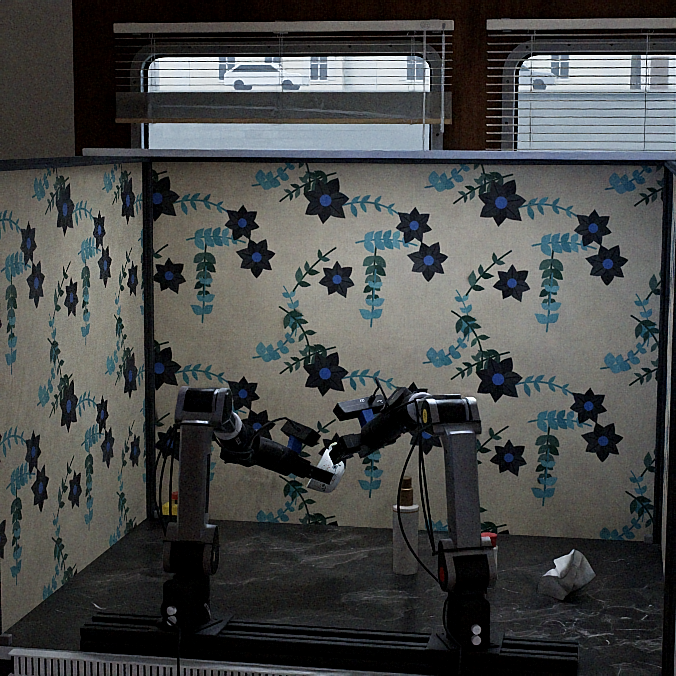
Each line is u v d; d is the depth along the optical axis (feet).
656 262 11.530
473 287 11.806
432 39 13.765
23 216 9.747
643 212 11.501
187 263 12.199
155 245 12.228
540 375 11.798
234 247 12.112
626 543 11.749
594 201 11.557
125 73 14.356
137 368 12.129
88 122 14.487
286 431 10.501
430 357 11.937
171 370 12.336
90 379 11.062
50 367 10.281
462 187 11.725
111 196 11.403
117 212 11.547
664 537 10.966
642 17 13.388
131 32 14.115
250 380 12.226
